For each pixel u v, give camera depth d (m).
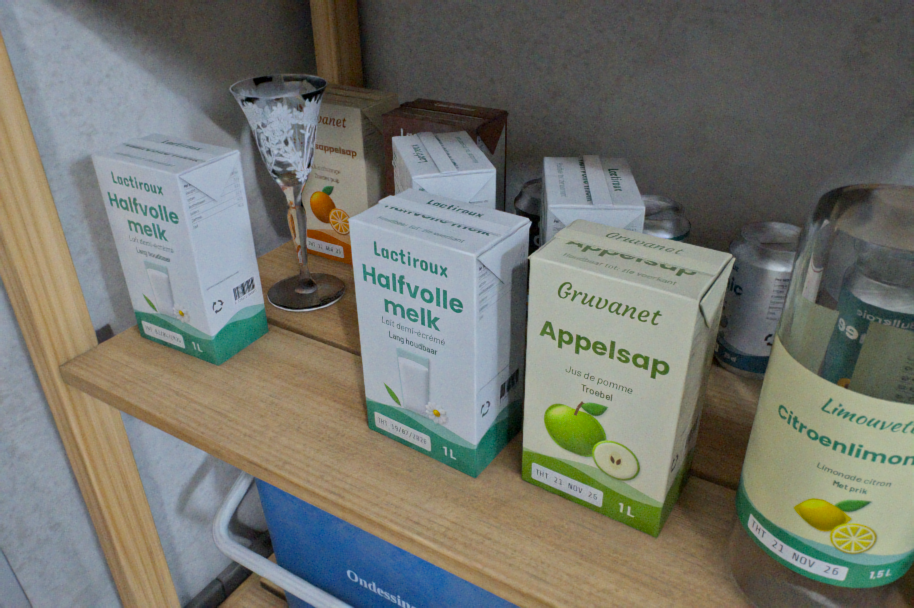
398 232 0.436
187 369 0.608
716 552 0.439
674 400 0.396
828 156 0.652
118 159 0.554
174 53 0.712
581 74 0.737
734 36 0.649
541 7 0.728
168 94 0.718
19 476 0.685
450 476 0.497
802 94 0.641
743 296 0.554
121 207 0.576
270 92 0.648
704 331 0.398
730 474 0.495
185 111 0.740
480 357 0.450
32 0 0.588
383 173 0.725
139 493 0.728
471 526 0.458
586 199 0.475
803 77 0.635
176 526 0.879
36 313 0.587
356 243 0.460
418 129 0.639
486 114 0.642
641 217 0.467
